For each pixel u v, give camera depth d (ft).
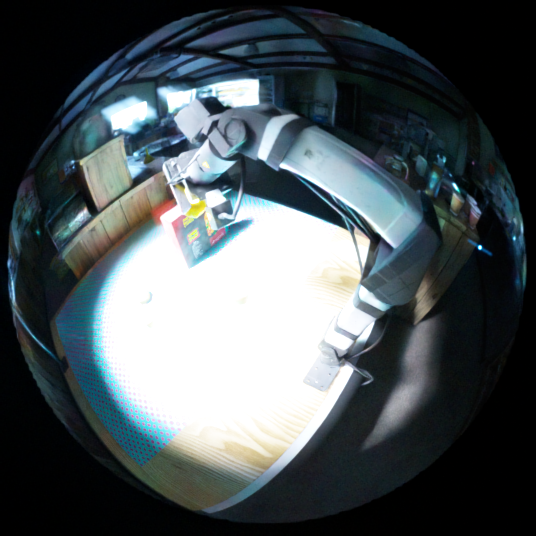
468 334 3.468
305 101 18.825
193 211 1.351
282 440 1.202
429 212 0.521
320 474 2.020
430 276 3.157
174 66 13.871
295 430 1.265
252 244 2.688
